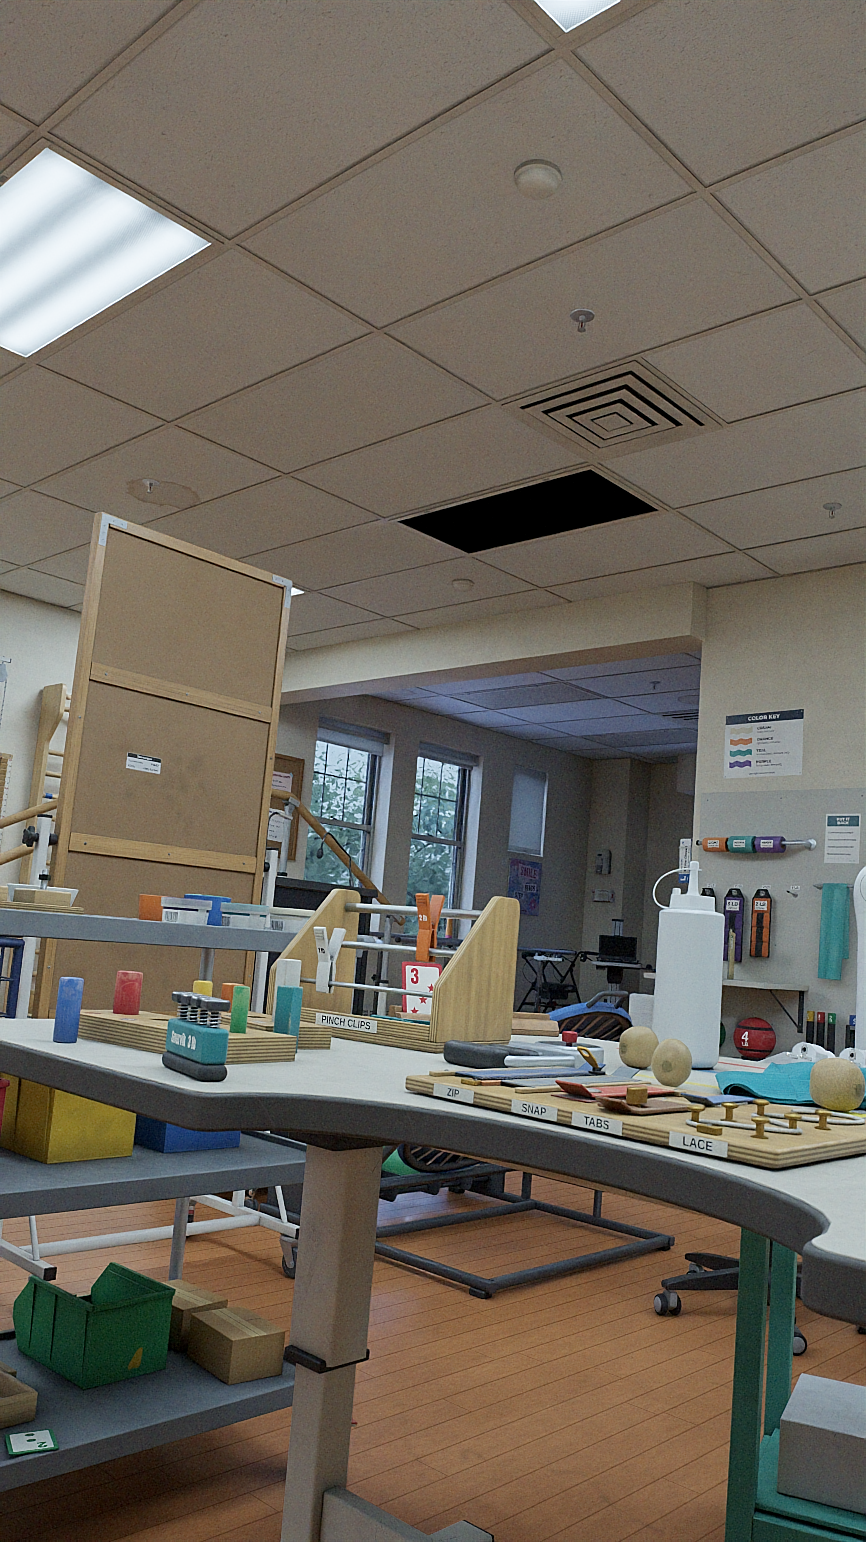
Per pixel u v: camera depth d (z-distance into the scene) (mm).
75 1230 3123
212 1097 856
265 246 3336
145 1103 895
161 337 3913
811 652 5642
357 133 2825
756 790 5731
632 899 11480
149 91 2728
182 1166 1749
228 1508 1692
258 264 3431
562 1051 1215
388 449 4687
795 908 5470
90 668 2777
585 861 11696
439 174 2957
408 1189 3632
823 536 5225
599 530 5400
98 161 3000
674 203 2988
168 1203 3514
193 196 3124
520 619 6795
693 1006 1338
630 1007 6503
